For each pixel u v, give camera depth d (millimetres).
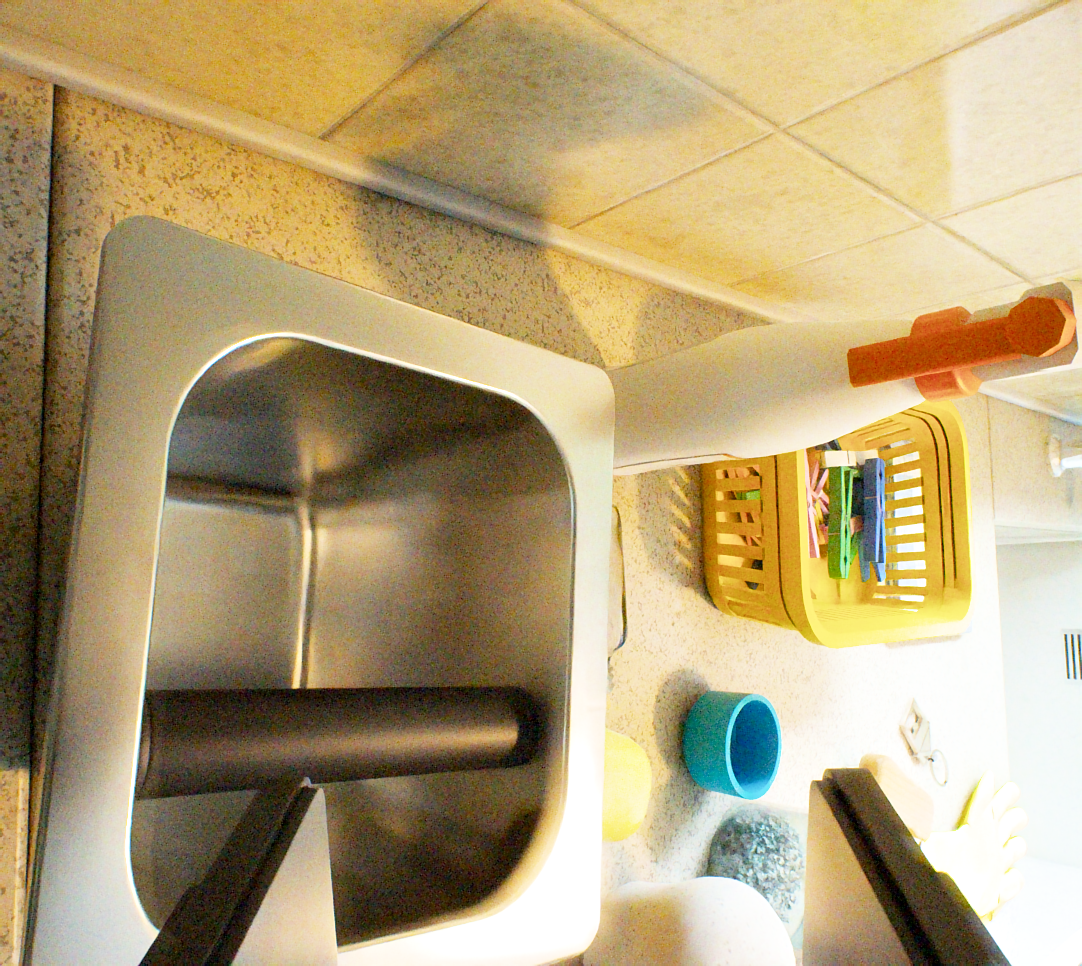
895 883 90
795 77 339
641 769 469
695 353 381
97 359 185
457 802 291
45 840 172
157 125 344
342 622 351
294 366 234
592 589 280
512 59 324
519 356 266
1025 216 475
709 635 560
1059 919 1115
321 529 369
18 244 308
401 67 328
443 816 290
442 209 430
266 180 374
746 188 435
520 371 266
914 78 341
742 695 520
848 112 366
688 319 569
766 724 541
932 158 407
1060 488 1039
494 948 243
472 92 345
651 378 396
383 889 250
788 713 614
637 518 521
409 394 258
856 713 678
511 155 397
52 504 310
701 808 542
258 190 372
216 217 358
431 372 244
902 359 316
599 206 453
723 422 366
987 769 837
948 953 80
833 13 301
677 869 522
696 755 516
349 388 251
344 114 360
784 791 604
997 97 356
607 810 450
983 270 559
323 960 113
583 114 363
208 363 201
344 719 232
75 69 314
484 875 261
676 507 547
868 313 645
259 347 216
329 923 117
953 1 296
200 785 208
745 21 305
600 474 286
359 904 238
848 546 594
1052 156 407
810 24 307
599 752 277
